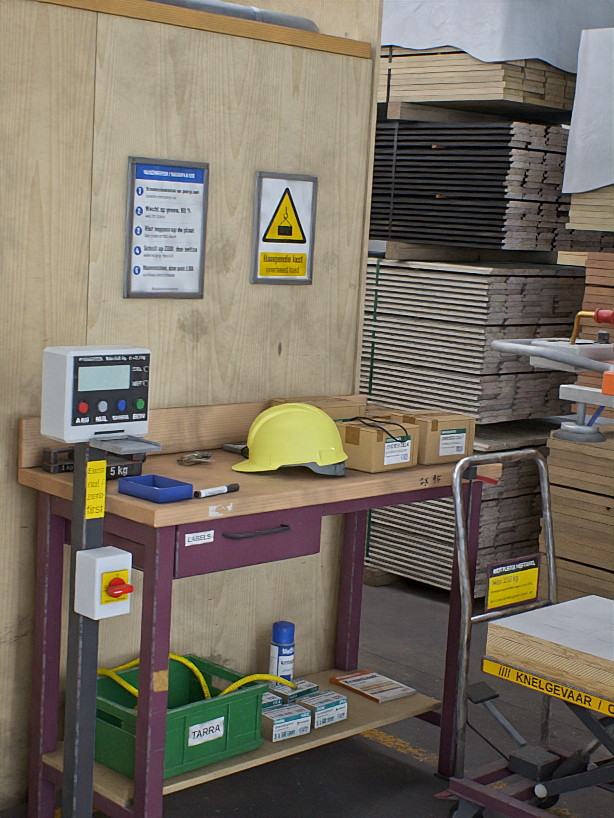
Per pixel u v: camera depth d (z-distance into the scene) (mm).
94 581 2827
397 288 5759
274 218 3884
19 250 3338
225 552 3163
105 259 3516
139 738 3100
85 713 2947
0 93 3245
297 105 3898
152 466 3443
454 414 3808
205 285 3756
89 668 2938
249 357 3903
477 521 3792
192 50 3616
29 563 3484
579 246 5707
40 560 3349
